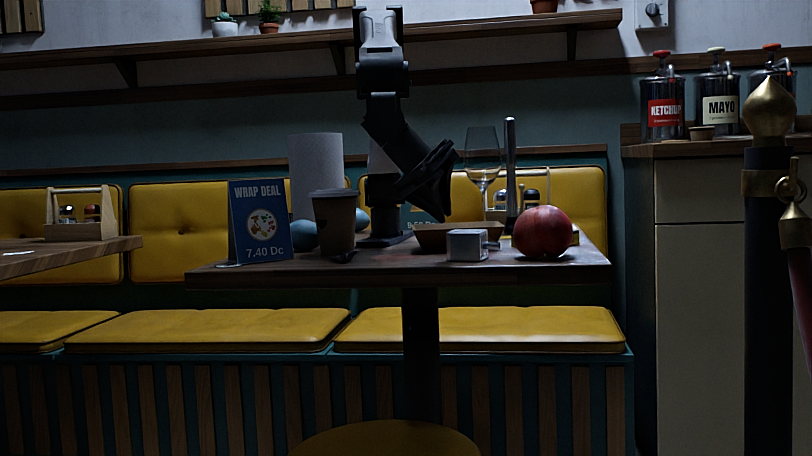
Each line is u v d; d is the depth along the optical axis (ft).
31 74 7.767
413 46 7.102
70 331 6.577
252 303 7.335
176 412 6.122
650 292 5.661
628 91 6.829
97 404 6.231
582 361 5.507
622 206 6.939
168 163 7.457
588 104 6.897
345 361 5.870
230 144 7.494
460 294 6.998
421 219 5.073
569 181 6.621
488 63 7.006
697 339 5.414
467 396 5.739
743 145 5.170
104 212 5.500
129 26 7.541
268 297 7.308
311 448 3.575
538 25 6.500
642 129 6.429
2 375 6.351
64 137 7.778
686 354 5.437
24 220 7.536
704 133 5.431
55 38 7.684
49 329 6.506
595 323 5.835
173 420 6.133
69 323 6.746
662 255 5.394
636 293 6.348
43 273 7.464
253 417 6.044
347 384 5.859
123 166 7.538
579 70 6.861
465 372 5.723
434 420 4.408
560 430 5.649
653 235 5.467
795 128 6.173
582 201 6.598
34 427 6.350
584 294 6.811
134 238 5.665
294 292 7.265
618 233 6.969
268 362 5.976
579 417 5.590
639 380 6.319
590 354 5.495
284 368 5.931
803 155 5.175
